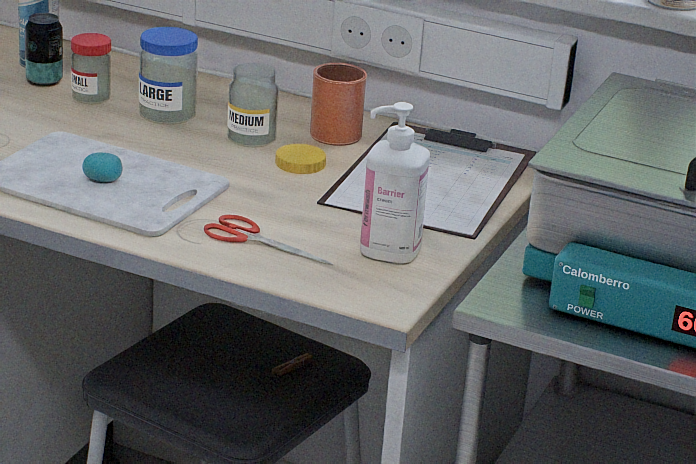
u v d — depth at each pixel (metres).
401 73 2.503
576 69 2.379
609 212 1.943
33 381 2.568
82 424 2.755
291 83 2.593
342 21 2.456
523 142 2.461
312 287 2.028
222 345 2.436
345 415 2.449
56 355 2.615
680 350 1.911
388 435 2.060
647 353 1.900
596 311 1.939
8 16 2.778
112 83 2.578
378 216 2.072
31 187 2.205
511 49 2.363
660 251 1.935
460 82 2.419
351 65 2.437
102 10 2.691
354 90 2.386
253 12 2.521
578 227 1.968
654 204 1.911
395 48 2.437
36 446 2.628
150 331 2.905
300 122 2.489
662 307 1.900
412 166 2.035
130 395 2.296
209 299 2.806
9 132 2.383
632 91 2.192
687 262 1.925
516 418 2.611
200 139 2.407
